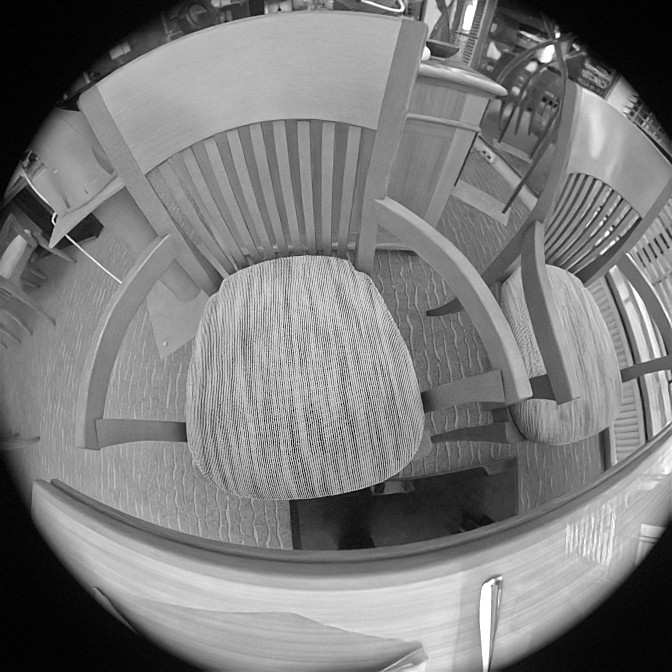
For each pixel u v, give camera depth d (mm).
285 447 356
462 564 100
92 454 677
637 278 370
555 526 105
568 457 771
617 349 734
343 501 676
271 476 339
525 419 396
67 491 106
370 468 353
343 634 80
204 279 435
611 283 743
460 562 101
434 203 782
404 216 334
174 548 98
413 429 379
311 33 169
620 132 208
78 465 639
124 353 871
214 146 275
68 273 1035
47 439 641
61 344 852
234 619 78
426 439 417
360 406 385
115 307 262
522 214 1308
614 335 755
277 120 269
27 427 627
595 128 219
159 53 128
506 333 255
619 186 294
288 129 510
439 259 325
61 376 787
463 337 966
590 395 396
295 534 632
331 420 375
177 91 184
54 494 87
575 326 458
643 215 294
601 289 823
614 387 404
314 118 268
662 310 313
